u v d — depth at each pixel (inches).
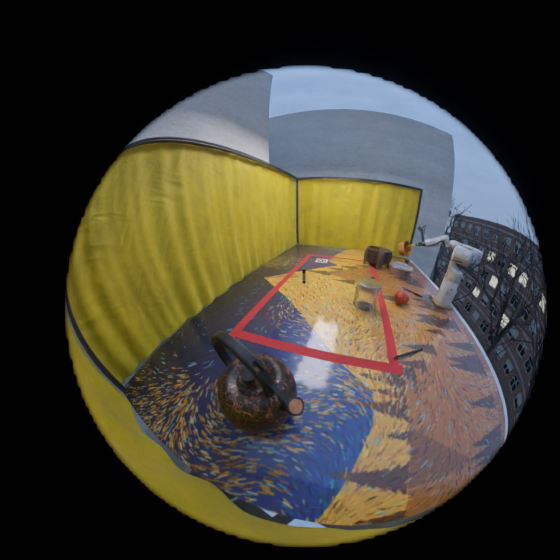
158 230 14.73
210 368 15.80
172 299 19.41
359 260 49.88
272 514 13.49
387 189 45.90
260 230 39.39
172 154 11.11
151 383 12.61
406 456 8.25
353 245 62.41
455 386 12.80
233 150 20.13
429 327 21.87
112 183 4.91
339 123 47.01
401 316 24.44
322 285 33.48
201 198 19.54
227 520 2.54
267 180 35.93
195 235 21.03
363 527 10.34
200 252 23.06
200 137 15.35
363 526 10.71
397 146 46.54
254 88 14.81
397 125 38.59
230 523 2.30
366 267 44.29
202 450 8.53
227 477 7.11
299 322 23.17
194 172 16.22
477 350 16.55
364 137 48.90
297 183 52.70
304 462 8.88
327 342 19.86
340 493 6.60
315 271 40.29
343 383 14.98
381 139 46.94
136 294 13.66
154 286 15.97
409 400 12.67
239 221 30.86
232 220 28.12
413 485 5.77
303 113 46.34
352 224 57.63
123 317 11.84
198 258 22.47
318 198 55.66
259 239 40.40
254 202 34.06
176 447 7.96
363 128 45.75
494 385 10.82
